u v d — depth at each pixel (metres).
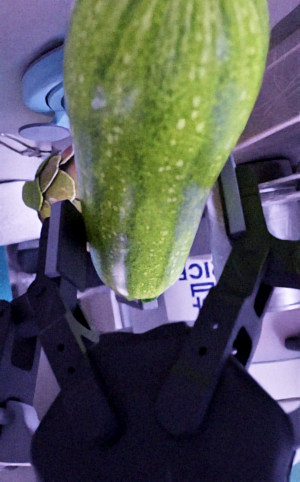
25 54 0.236
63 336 0.153
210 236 0.461
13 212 0.596
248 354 0.155
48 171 0.414
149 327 0.660
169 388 0.128
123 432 0.135
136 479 0.127
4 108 0.315
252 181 0.166
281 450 0.118
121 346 0.149
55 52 0.233
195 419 0.121
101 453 0.134
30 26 0.208
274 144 0.342
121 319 3.379
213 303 0.138
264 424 0.121
